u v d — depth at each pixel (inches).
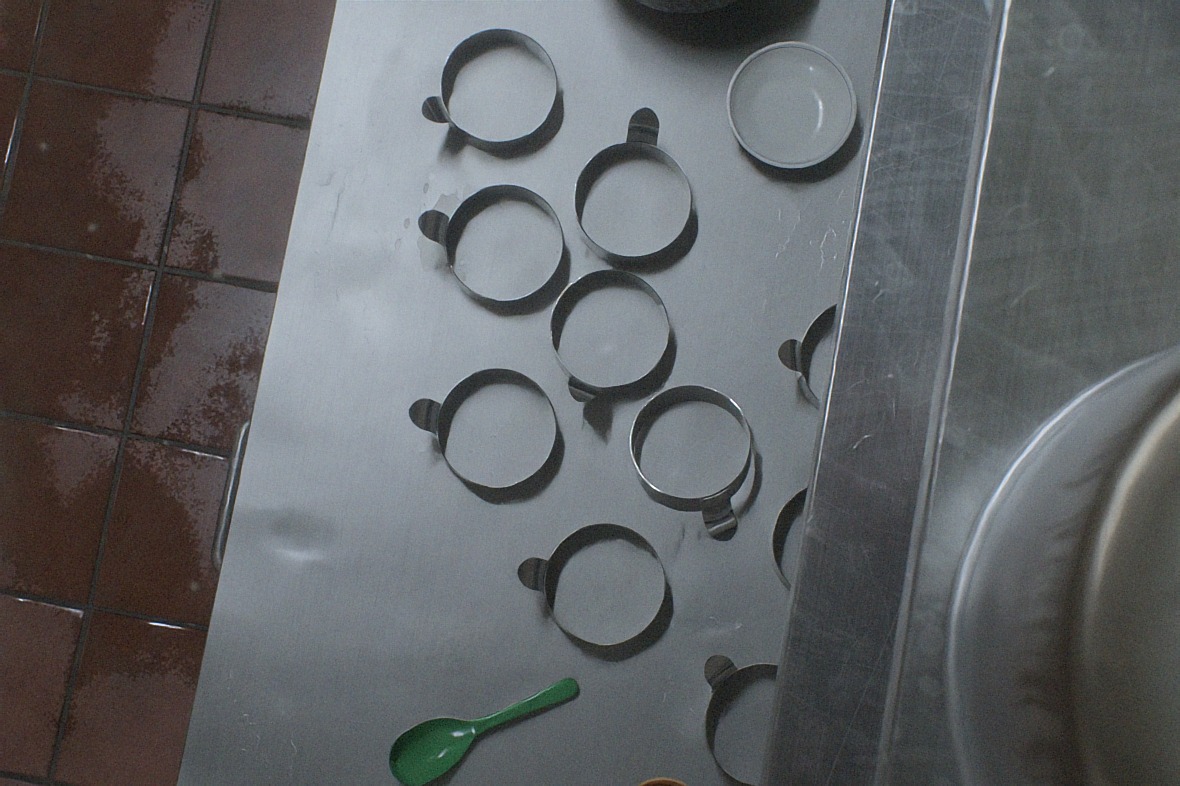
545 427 61.19
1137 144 25.13
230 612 60.38
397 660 60.17
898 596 37.66
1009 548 22.40
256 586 60.49
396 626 60.31
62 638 91.64
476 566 60.57
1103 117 25.18
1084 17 25.37
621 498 60.87
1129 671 19.10
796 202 62.21
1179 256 24.92
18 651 91.56
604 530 60.73
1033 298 24.84
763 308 61.72
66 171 94.84
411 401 61.31
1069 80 25.25
